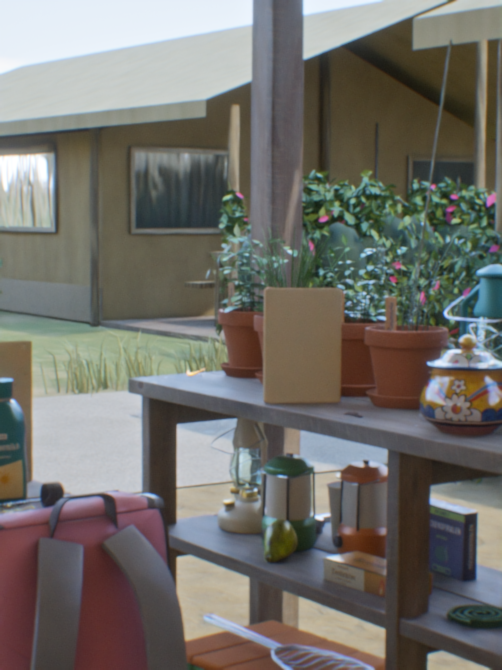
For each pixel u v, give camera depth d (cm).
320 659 274.2
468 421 218.8
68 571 150.0
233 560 269.6
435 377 223.3
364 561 251.7
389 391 251.9
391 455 229.2
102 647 155.5
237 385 283.0
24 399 206.3
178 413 296.6
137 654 158.1
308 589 250.3
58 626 147.5
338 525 282.8
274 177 325.2
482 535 502.3
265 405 254.5
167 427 295.0
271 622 309.7
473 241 595.7
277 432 311.6
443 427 222.2
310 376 257.7
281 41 323.4
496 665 212.2
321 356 257.6
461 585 250.6
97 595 155.2
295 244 330.1
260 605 312.5
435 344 249.2
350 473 267.8
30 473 207.7
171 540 288.1
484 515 536.1
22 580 150.4
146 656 158.9
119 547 154.9
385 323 251.0
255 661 283.0
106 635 155.8
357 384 266.9
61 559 150.5
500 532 507.1
